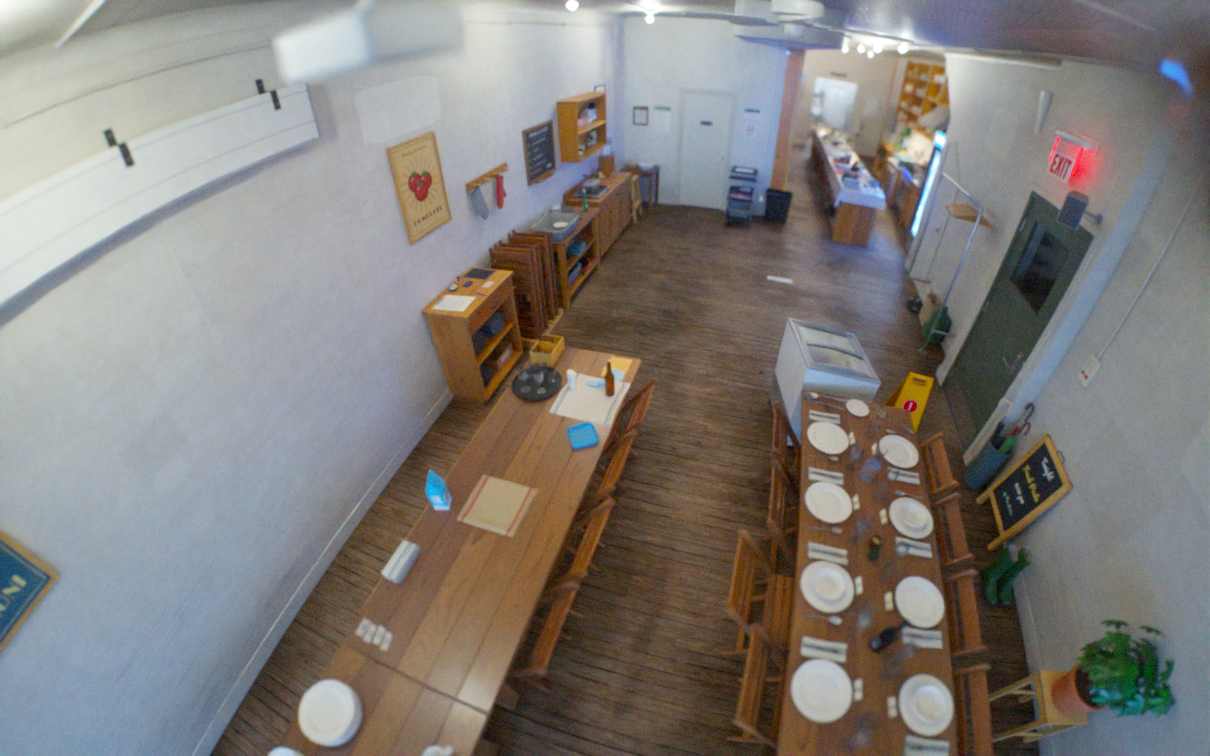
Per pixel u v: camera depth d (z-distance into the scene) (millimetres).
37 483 1013
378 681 1648
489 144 3758
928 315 4912
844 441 2672
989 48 3133
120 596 1364
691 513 3212
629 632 2574
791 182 9469
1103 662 1312
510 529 2247
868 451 2632
